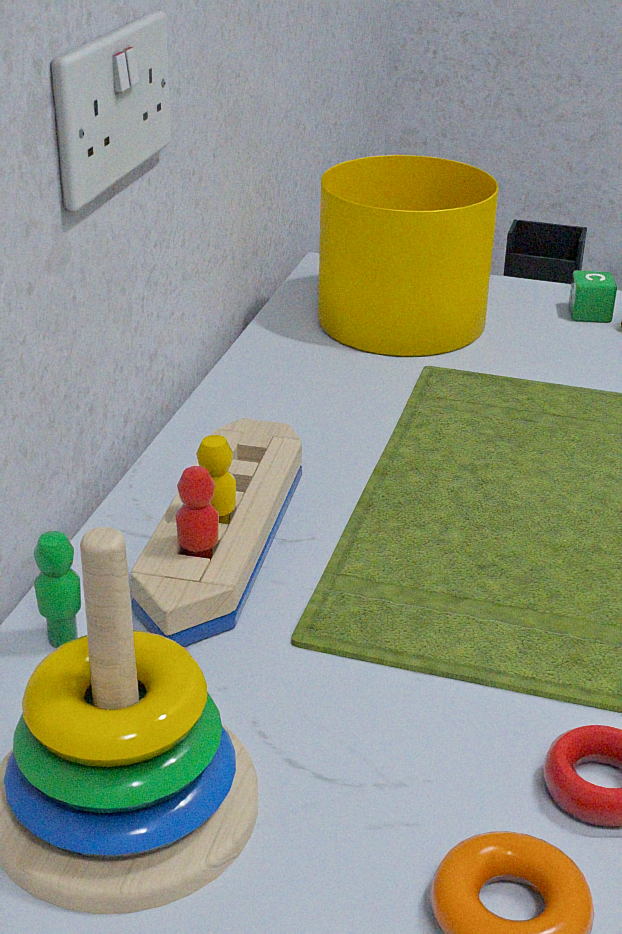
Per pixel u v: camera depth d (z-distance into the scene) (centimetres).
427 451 85.1
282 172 111.5
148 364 88.1
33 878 52.5
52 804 53.0
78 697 53.0
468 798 58.3
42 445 74.0
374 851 55.4
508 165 146.5
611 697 63.9
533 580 72.5
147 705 52.1
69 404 76.7
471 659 66.3
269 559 74.6
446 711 63.4
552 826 56.9
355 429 88.5
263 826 56.6
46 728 51.4
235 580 67.7
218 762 55.6
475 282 97.8
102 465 83.1
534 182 146.6
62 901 52.3
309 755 60.5
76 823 52.3
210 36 89.4
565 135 142.9
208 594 66.6
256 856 55.1
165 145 82.2
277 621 69.5
